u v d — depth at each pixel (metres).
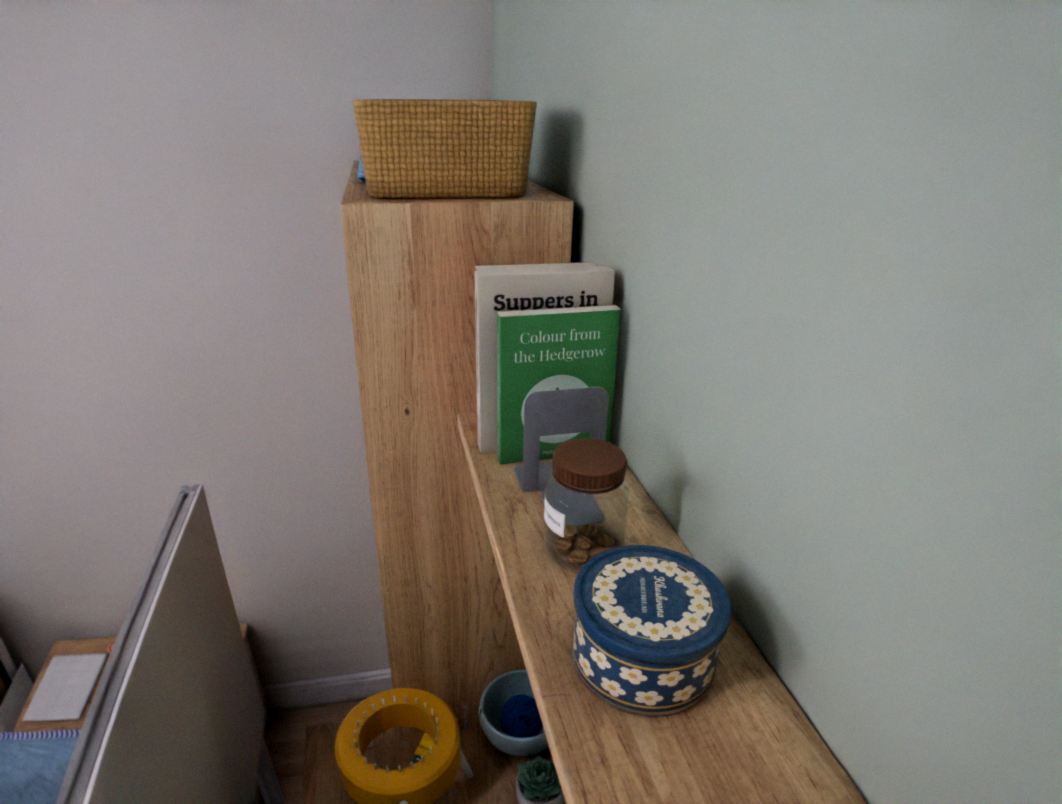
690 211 0.596
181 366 1.593
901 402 0.361
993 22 0.270
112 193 1.386
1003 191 0.281
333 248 1.564
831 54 0.387
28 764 1.125
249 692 1.208
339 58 1.389
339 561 1.957
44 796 1.068
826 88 0.396
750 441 0.527
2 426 1.534
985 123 0.286
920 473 0.350
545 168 1.085
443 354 0.932
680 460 0.660
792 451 0.471
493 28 1.421
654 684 0.454
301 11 1.329
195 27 1.289
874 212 0.369
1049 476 0.270
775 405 0.488
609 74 0.762
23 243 1.376
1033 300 0.272
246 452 1.734
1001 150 0.279
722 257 0.547
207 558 1.045
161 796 0.714
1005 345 0.290
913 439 0.354
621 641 0.447
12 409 1.524
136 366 1.564
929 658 0.347
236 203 1.466
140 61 1.289
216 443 1.702
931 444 0.341
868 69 0.357
